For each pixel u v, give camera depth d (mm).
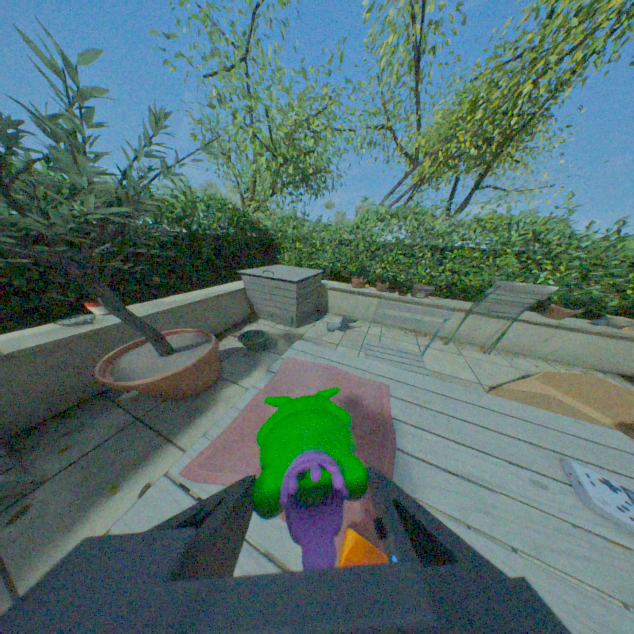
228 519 53
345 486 66
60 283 896
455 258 1717
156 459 687
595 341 1328
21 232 316
